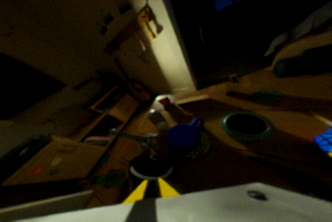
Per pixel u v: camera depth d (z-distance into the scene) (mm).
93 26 975
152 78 1511
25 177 783
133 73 1517
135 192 76
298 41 854
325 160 150
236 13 2391
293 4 952
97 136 1496
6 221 617
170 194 66
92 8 829
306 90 233
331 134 138
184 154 169
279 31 919
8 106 919
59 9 907
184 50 1023
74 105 1388
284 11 1018
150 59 1176
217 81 1447
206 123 291
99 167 1265
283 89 260
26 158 821
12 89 936
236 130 206
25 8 983
